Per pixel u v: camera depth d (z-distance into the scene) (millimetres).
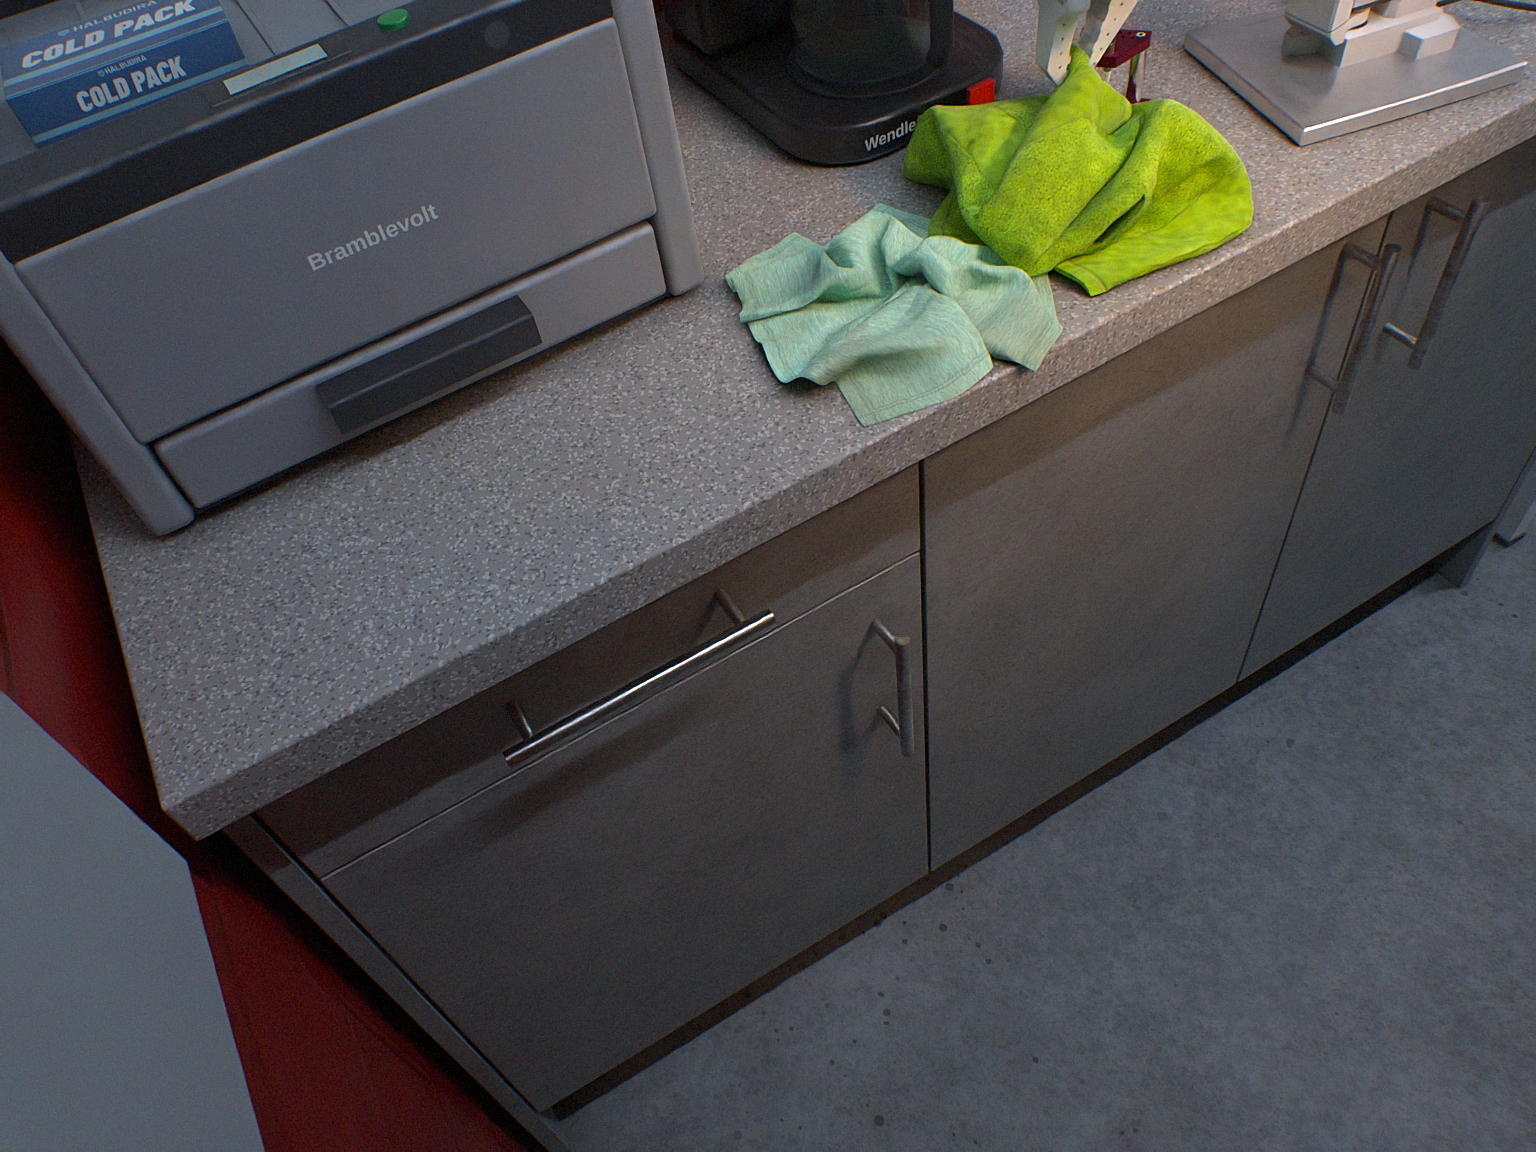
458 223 709
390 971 913
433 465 767
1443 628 1598
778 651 890
